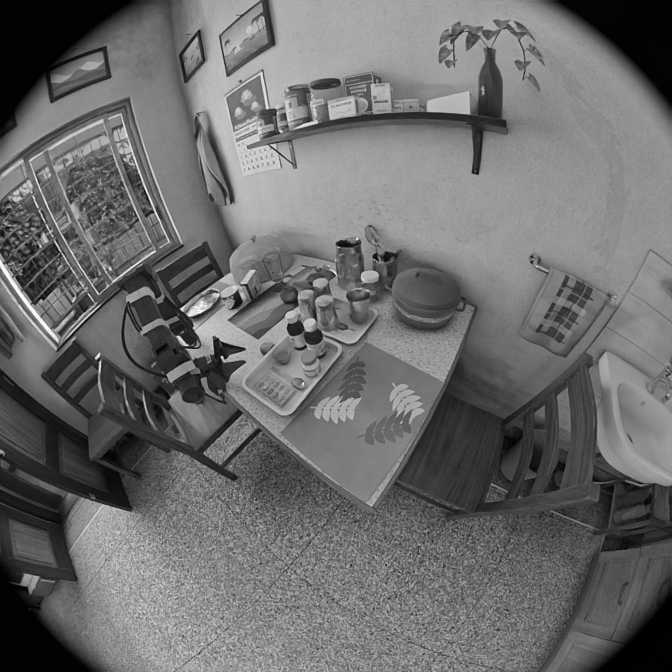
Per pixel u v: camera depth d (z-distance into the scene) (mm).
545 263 506
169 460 1183
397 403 548
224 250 1563
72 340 752
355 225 864
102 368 578
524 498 388
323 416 545
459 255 692
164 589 603
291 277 997
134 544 755
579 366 408
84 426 949
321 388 602
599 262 372
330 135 613
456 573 687
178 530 879
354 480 438
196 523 923
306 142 677
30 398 549
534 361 738
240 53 384
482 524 824
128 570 617
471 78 265
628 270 307
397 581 713
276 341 735
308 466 469
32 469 335
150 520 891
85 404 947
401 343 676
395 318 750
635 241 250
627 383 377
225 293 883
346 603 658
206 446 857
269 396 588
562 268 473
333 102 389
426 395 552
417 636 492
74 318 1436
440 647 421
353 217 841
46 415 639
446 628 493
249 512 988
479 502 605
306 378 623
